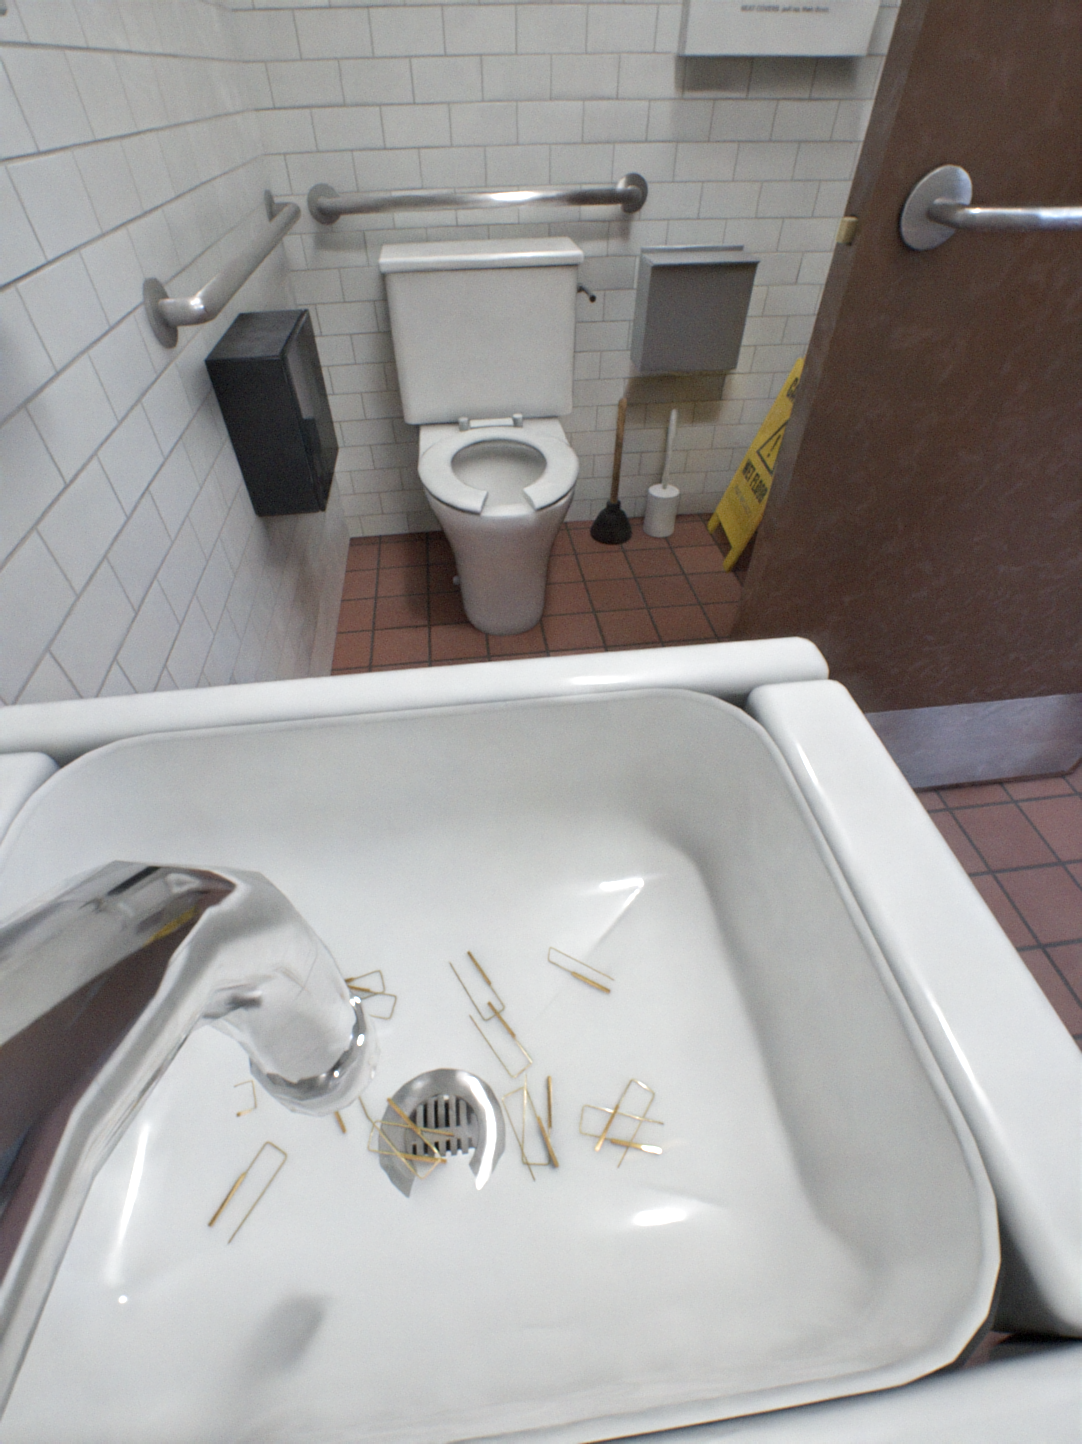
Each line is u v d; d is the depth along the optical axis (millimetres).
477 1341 261
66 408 589
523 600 1639
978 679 1091
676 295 1571
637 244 1581
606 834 436
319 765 376
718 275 1548
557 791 420
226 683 934
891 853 287
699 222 1560
